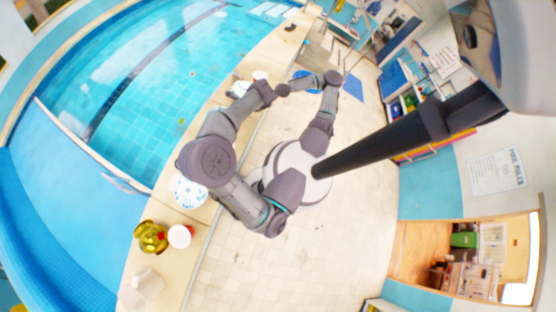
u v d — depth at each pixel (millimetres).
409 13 2209
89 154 505
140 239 336
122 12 795
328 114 471
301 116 1860
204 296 1016
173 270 424
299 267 1324
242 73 762
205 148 189
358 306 1312
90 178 463
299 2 1679
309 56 2009
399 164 2228
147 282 314
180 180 452
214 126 213
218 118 218
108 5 619
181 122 720
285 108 1830
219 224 1267
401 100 2113
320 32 1592
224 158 214
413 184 1797
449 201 1108
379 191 1902
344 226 1586
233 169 231
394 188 2035
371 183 1892
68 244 312
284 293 1204
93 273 334
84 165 462
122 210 492
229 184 241
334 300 1283
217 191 231
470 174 889
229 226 1285
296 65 2189
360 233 1619
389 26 3307
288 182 364
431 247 2051
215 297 1040
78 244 344
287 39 1011
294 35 1069
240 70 765
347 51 3077
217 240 1219
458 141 1139
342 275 1401
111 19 731
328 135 461
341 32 3011
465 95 69
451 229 2654
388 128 164
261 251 1289
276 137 1671
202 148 185
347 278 1403
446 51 1253
